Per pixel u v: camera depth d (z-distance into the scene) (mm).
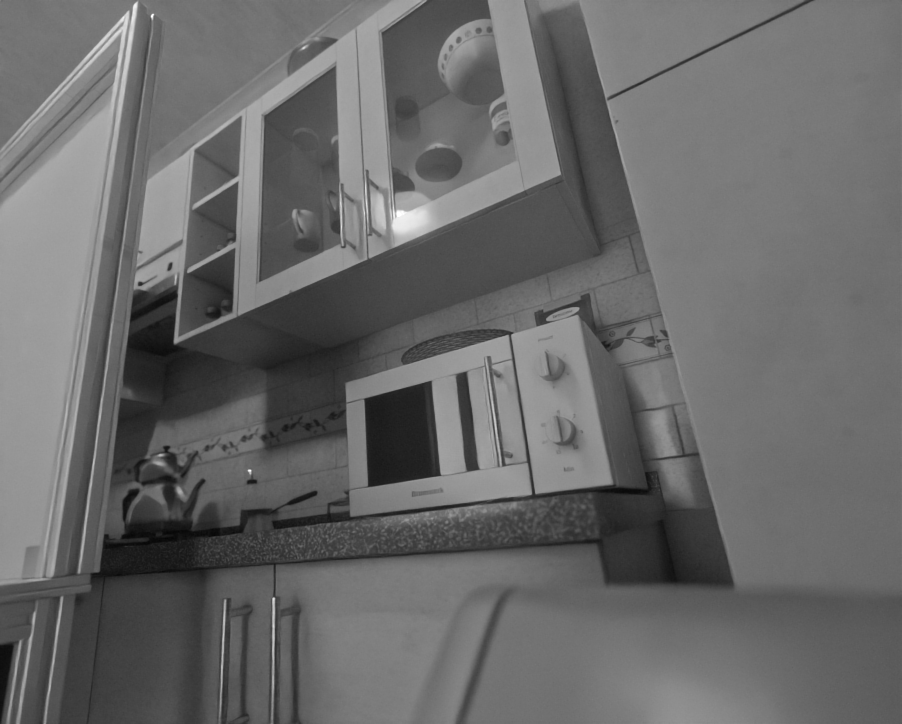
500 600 249
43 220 880
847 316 452
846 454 430
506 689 204
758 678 153
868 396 431
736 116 545
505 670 212
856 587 407
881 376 429
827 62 510
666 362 990
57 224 836
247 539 626
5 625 467
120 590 811
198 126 2197
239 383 1701
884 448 418
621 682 178
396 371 858
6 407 767
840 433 435
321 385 1488
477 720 202
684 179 559
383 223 1041
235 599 668
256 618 640
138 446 1947
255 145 1384
